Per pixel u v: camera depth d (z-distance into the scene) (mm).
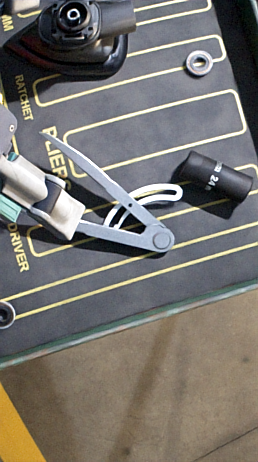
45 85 685
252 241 769
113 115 710
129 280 739
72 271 722
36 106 686
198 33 719
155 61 712
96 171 683
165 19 707
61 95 691
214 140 742
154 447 1633
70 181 708
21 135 686
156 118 722
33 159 694
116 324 717
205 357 1635
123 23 632
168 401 1626
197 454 1663
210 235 755
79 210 406
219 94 736
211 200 751
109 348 1573
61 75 688
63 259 718
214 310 1625
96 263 728
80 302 729
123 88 708
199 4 714
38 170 354
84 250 723
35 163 695
